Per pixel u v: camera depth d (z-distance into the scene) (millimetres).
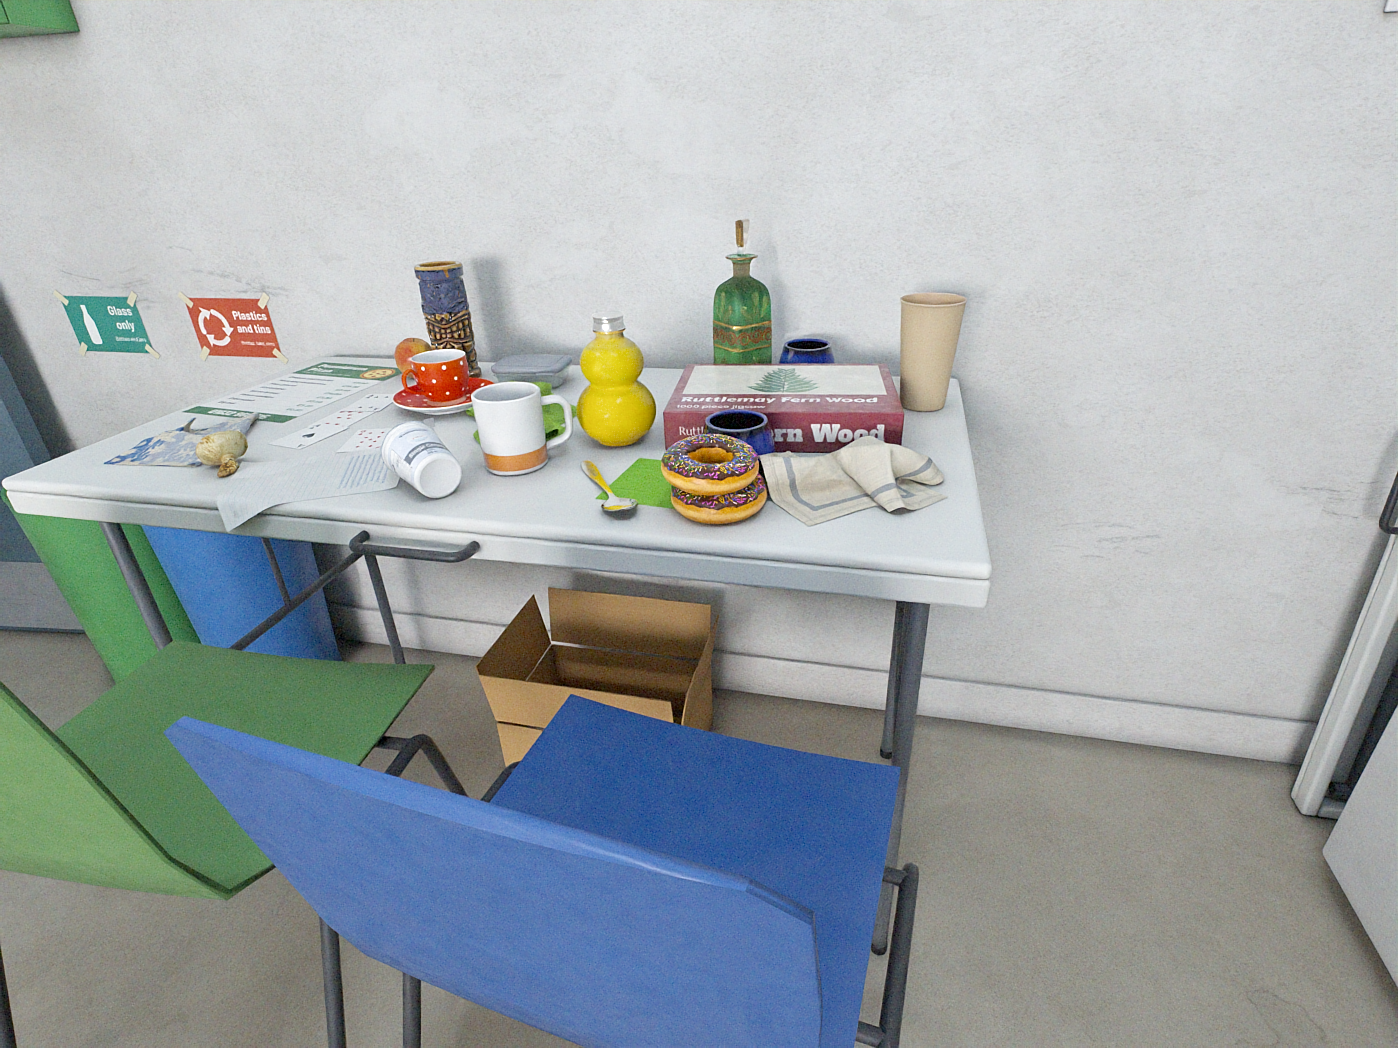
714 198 1215
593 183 1249
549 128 1224
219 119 1350
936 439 981
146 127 1391
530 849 363
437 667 1787
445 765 1019
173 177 1425
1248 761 1444
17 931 1214
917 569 715
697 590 1586
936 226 1158
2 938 1204
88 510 954
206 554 1461
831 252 1211
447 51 1206
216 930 1204
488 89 1219
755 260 1245
